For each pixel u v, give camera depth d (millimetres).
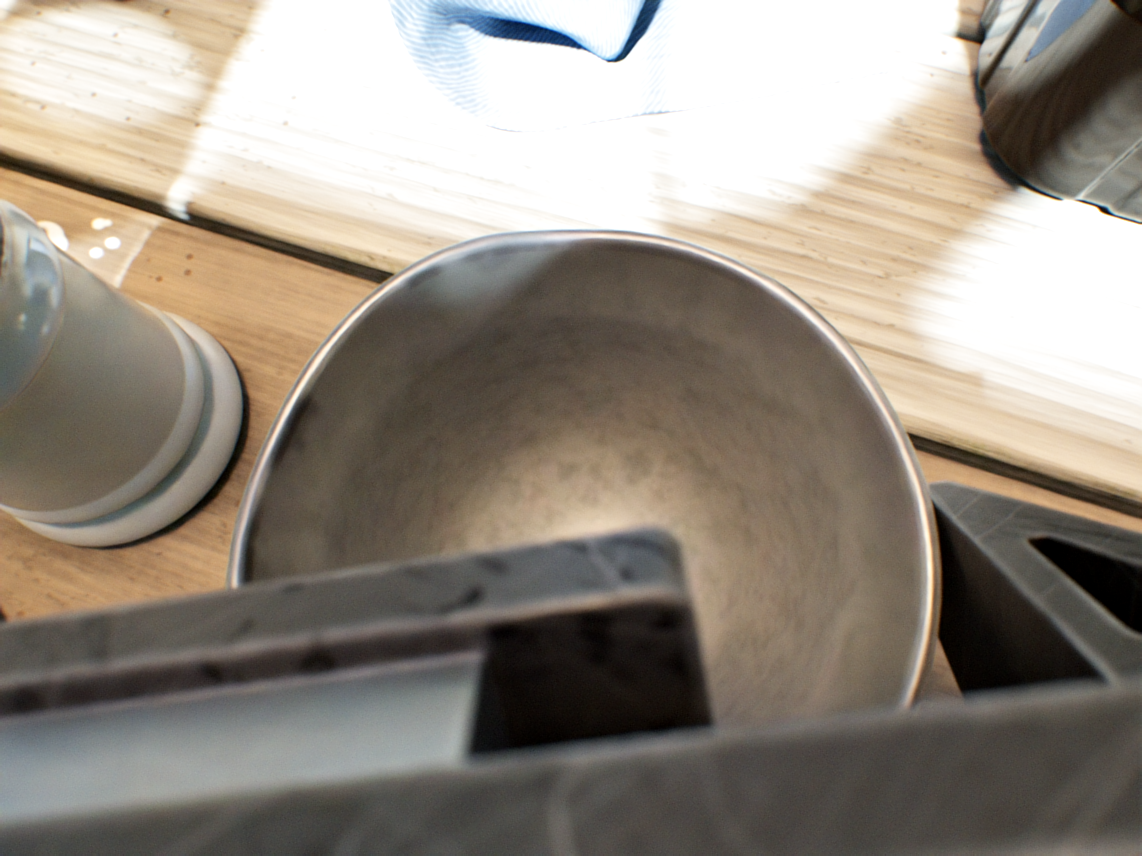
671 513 148
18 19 221
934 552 87
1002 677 78
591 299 112
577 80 208
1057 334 183
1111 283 188
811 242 193
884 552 93
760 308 102
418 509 131
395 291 99
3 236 111
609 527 151
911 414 178
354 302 189
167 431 155
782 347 104
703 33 212
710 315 108
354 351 100
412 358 108
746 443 125
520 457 147
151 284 192
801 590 114
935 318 185
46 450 131
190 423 159
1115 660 60
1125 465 173
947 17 217
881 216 195
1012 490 171
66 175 208
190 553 169
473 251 101
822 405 102
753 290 101
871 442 96
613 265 106
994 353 182
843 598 100
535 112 205
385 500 120
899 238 193
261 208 199
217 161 204
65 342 125
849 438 99
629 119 206
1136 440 174
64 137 207
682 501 147
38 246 122
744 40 211
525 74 210
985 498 88
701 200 197
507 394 132
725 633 134
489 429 137
